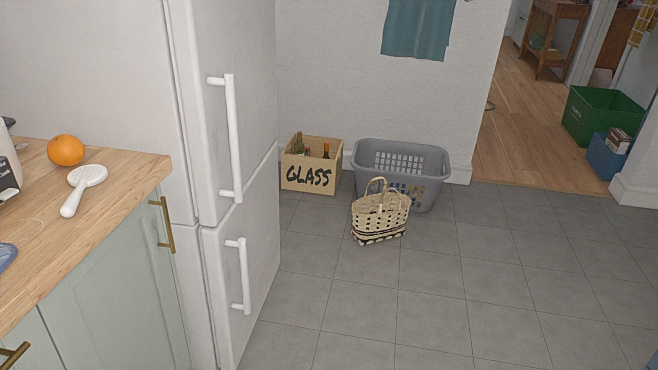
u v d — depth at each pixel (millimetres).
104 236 788
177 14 845
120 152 989
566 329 1770
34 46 935
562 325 1787
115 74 937
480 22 2249
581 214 2515
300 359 1584
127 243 947
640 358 1665
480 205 2543
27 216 767
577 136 3371
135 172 916
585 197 2683
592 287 1991
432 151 2591
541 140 3401
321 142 2701
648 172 2514
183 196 1085
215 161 1058
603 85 4780
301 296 1851
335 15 2354
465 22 2262
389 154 2738
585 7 4357
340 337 1678
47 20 898
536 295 1929
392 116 2602
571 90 3566
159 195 1041
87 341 842
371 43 2399
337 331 1702
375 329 1720
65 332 776
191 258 1197
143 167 936
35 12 893
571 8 4388
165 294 1139
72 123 1025
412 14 2202
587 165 3065
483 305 1860
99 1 858
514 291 1943
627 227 2425
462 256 2134
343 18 2355
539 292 1946
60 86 977
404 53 2314
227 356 1408
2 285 625
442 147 2652
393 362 1593
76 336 807
